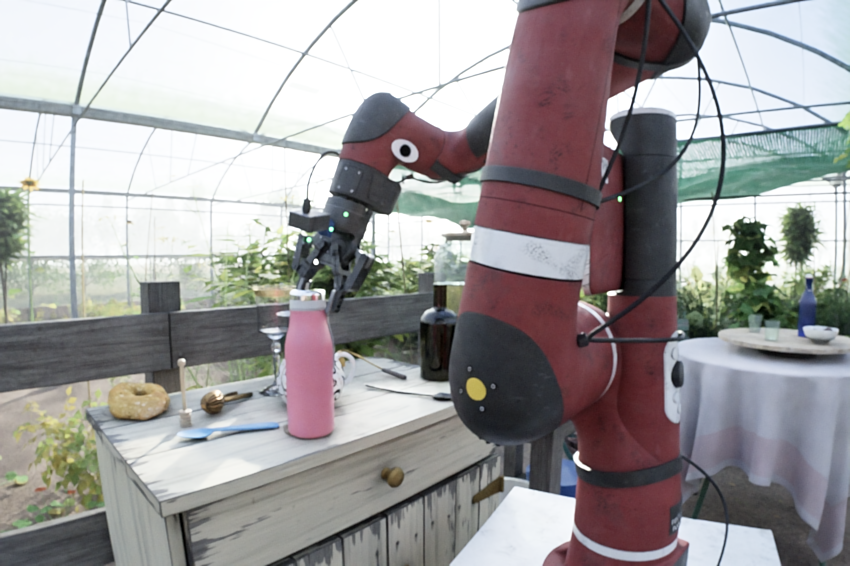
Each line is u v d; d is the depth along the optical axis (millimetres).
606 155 473
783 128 2823
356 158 678
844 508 1303
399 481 733
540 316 386
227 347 1021
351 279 683
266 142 5568
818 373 1347
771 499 1973
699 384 1659
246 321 1054
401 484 784
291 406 681
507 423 412
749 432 1451
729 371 1506
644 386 511
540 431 426
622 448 519
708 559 598
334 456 657
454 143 736
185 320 947
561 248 377
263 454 620
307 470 639
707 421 1545
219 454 612
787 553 1545
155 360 901
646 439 511
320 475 656
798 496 1346
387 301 1386
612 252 491
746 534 647
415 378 1056
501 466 2548
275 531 601
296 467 609
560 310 391
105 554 816
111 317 835
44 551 730
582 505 551
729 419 1532
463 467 916
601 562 517
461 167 738
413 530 810
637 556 498
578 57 349
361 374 1089
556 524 728
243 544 564
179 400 847
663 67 468
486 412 414
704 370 1603
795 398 1374
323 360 681
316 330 678
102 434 665
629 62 472
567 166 364
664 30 418
